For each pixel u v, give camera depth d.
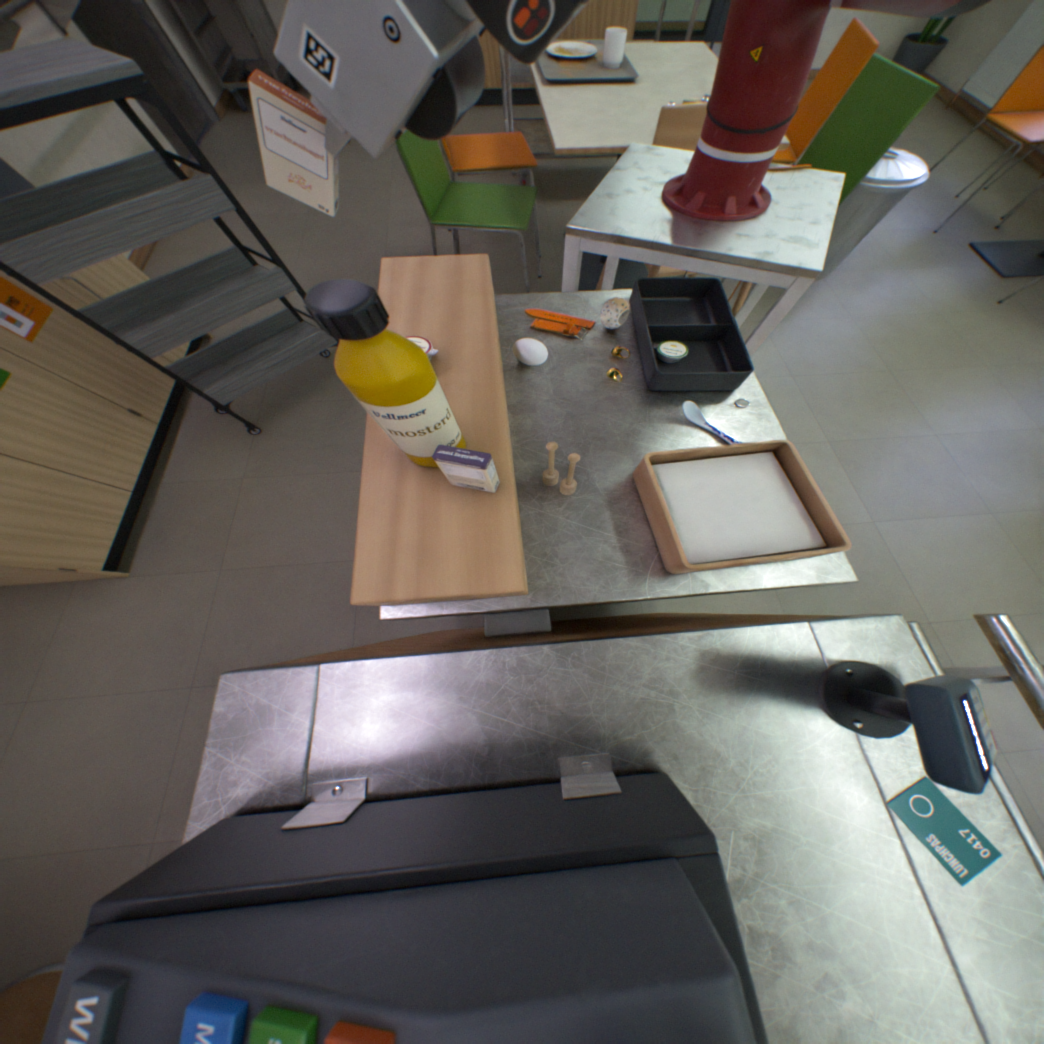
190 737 1.083
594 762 0.339
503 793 0.317
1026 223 2.302
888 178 1.526
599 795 0.299
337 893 0.226
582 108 1.286
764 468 0.437
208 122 2.700
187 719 1.102
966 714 0.248
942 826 0.323
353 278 1.990
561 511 0.450
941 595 1.291
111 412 1.275
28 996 0.809
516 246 2.131
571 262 0.719
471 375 0.433
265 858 0.253
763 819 0.325
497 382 0.429
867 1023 0.274
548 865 0.232
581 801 0.294
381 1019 0.154
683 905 0.195
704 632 0.392
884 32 2.989
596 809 0.280
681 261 0.659
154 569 1.295
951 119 2.923
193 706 1.117
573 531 0.439
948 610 1.269
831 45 3.037
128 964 0.189
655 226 0.656
